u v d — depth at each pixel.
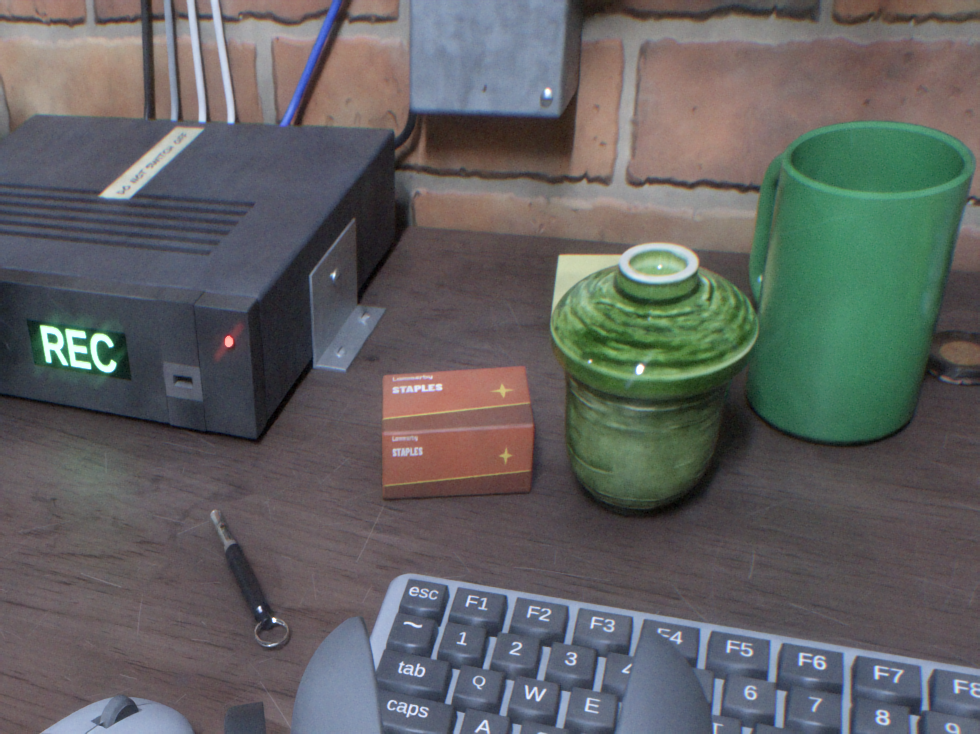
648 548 0.508
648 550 0.507
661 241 0.716
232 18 0.781
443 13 0.671
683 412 0.480
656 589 0.488
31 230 0.687
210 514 0.561
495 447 0.538
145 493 0.595
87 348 0.634
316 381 0.652
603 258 0.684
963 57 0.599
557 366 0.627
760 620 0.466
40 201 0.719
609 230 0.728
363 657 0.159
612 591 0.491
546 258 0.720
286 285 0.610
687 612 0.475
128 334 0.616
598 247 0.721
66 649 0.515
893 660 0.410
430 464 0.547
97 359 0.634
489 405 0.546
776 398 0.547
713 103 0.665
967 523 0.490
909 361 0.517
